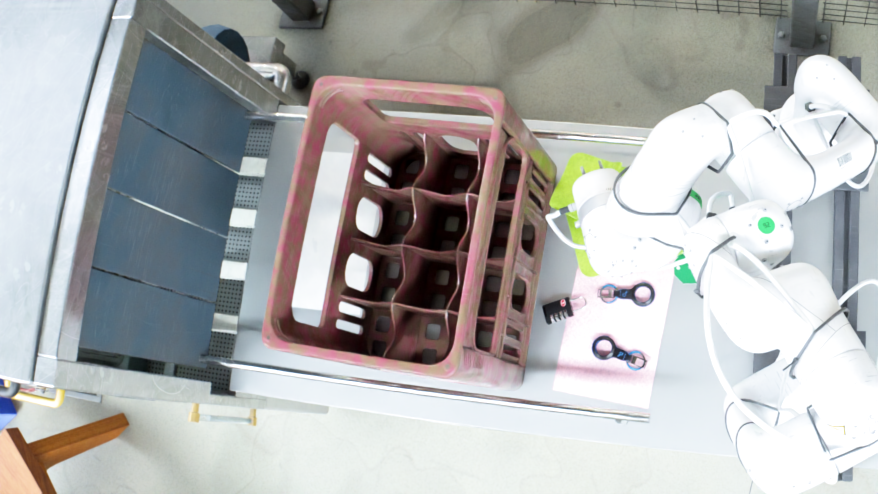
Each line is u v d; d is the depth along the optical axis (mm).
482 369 1305
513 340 1475
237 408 2168
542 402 1461
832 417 966
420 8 2366
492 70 2331
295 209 1248
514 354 1541
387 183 1560
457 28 2354
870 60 2333
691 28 2350
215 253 1502
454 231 1580
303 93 2324
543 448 2155
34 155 1122
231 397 1553
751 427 1091
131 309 1267
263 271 1582
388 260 1570
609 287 1575
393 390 1463
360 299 1444
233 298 1719
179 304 1400
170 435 2153
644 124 2302
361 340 1520
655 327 1562
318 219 1600
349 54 2344
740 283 1014
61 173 1117
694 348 1558
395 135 1504
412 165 1618
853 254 1546
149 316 1316
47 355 1074
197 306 1455
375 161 1619
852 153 1229
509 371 1445
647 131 1628
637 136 1626
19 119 1133
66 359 1095
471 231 1492
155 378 1315
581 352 1554
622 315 1566
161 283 1344
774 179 1155
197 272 1449
